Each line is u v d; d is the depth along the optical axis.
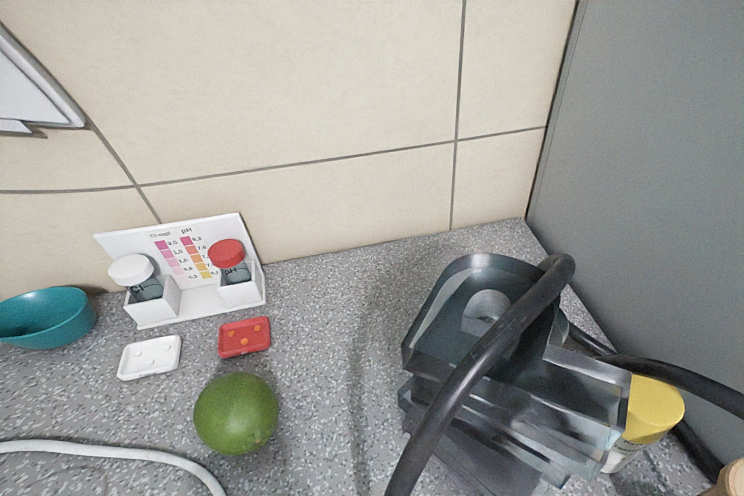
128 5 0.324
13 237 0.424
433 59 0.397
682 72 0.303
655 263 0.359
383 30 0.369
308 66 0.373
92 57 0.339
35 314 0.447
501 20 0.389
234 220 0.429
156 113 0.370
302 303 0.467
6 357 0.427
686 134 0.306
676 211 0.327
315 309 0.461
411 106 0.424
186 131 0.385
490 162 0.500
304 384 0.399
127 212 0.426
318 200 0.474
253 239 0.488
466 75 0.417
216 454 0.356
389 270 0.501
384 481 0.340
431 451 0.196
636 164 0.358
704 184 0.300
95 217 0.423
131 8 0.325
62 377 0.409
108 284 0.481
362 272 0.499
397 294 0.475
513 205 0.561
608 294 0.432
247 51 0.353
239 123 0.392
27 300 0.440
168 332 0.442
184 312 0.455
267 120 0.397
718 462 0.337
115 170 0.395
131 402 0.390
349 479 0.341
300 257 0.526
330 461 0.351
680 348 0.352
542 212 0.530
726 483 0.227
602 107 0.385
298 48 0.361
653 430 0.272
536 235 0.557
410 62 0.394
